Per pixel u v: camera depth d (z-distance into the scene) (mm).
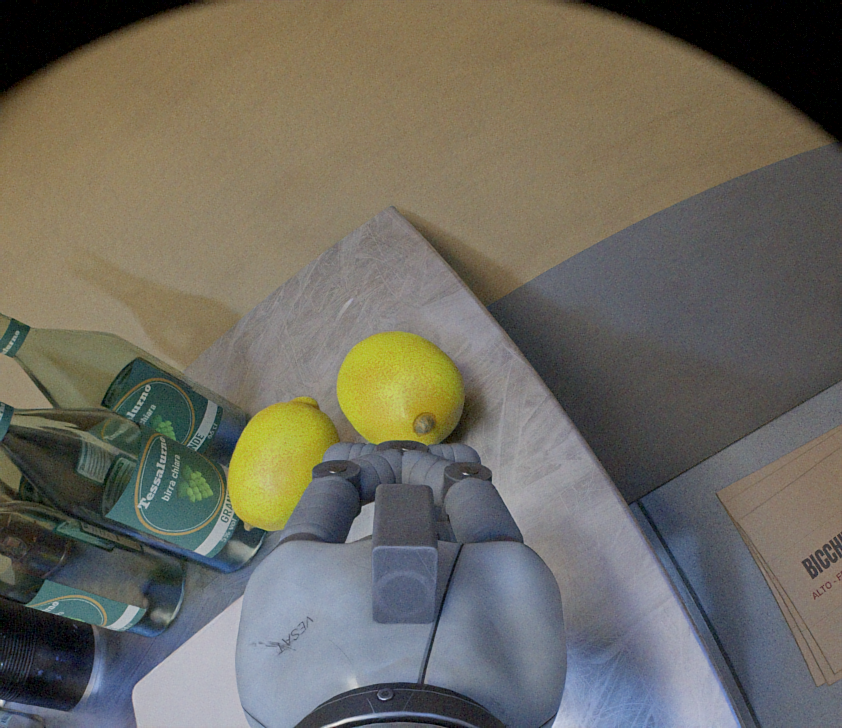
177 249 473
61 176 346
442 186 488
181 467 385
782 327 776
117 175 372
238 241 489
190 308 543
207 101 334
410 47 324
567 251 597
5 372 510
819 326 780
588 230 571
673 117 412
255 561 464
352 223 508
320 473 219
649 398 890
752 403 962
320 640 152
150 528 389
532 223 552
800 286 686
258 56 303
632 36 308
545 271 622
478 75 363
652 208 544
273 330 520
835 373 917
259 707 164
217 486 413
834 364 889
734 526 1049
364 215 503
